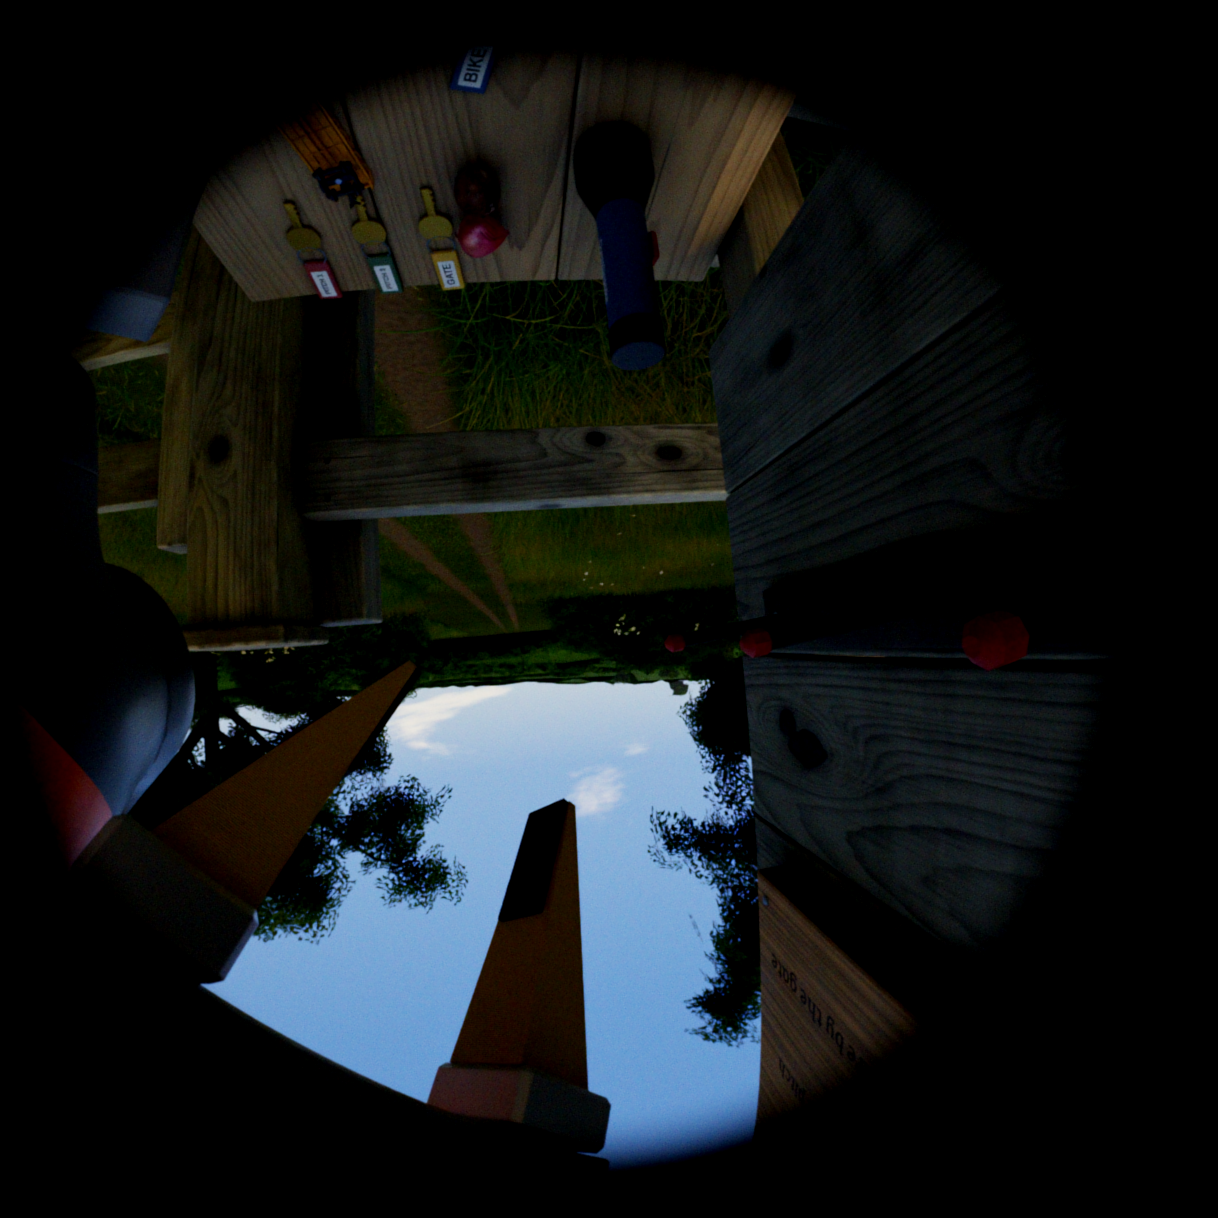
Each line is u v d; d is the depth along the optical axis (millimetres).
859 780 254
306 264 362
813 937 258
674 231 370
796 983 276
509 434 561
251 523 482
